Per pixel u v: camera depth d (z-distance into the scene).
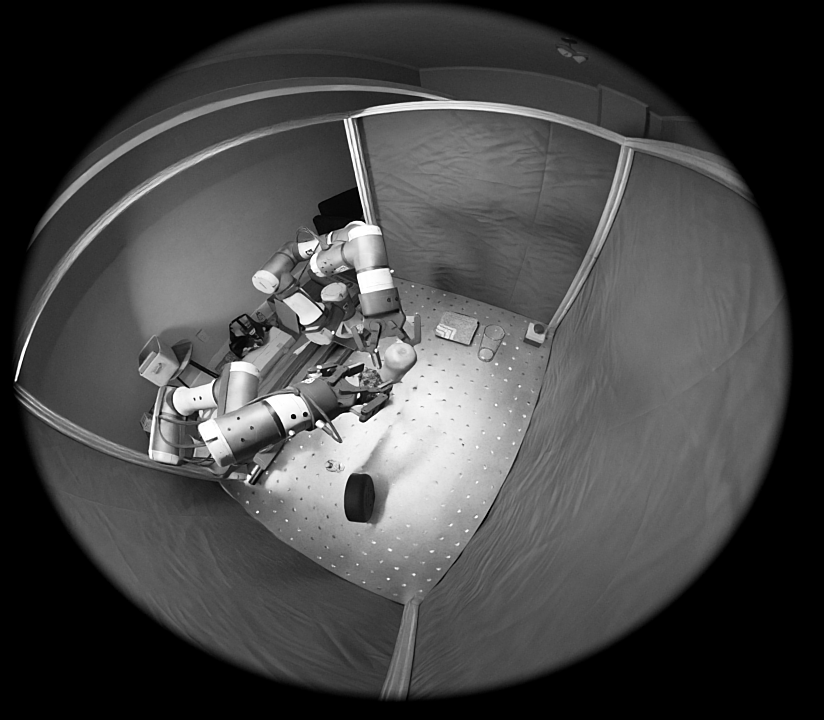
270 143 1.152
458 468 0.625
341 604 0.289
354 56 0.782
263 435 0.240
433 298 1.015
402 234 0.878
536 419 0.634
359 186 0.708
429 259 0.928
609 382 0.302
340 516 0.560
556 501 0.271
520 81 1.142
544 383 0.721
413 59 1.027
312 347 0.894
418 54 0.862
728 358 0.067
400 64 1.184
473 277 0.895
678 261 0.153
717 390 0.075
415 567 0.451
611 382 0.295
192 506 0.363
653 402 0.174
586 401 0.361
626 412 0.225
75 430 0.135
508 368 0.802
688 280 0.136
